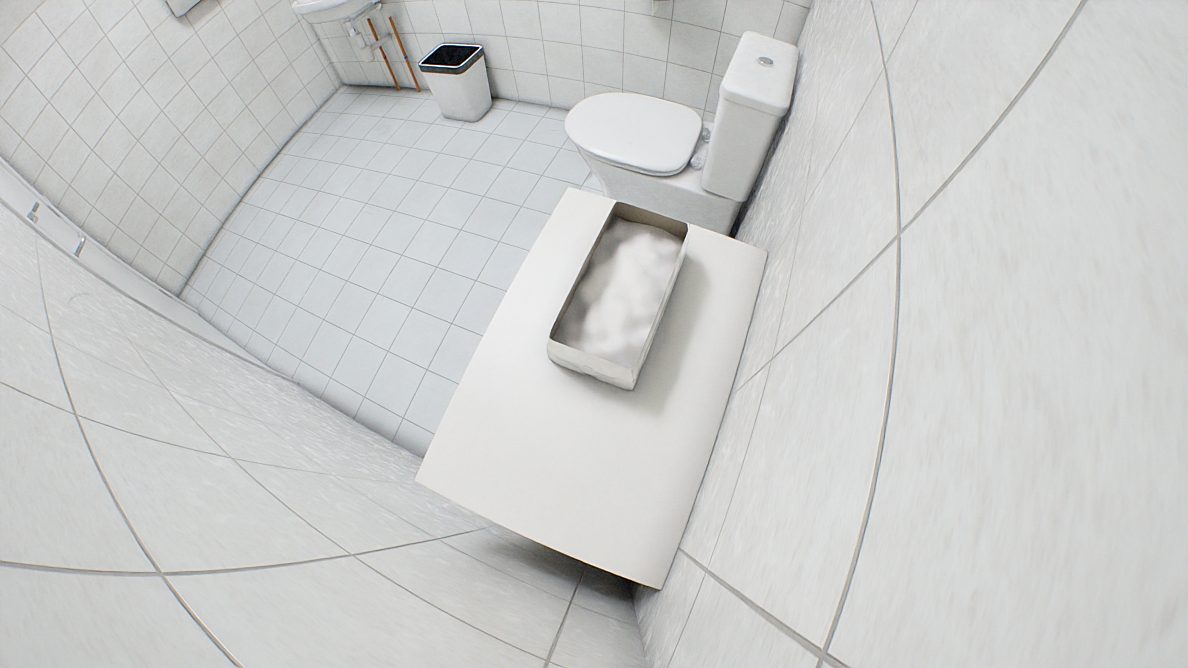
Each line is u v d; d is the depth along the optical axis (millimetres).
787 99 806
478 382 512
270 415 620
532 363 521
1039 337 74
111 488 124
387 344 1439
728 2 1119
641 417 498
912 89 185
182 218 1410
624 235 555
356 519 394
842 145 325
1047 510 56
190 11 838
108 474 130
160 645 73
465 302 1499
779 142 891
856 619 108
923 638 76
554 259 575
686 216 1364
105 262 723
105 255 828
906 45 198
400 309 1490
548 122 1855
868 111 266
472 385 511
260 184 1792
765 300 491
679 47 1370
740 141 941
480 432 490
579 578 611
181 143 1219
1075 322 61
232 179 1645
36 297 158
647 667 328
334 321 1474
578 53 1547
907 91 192
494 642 272
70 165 597
